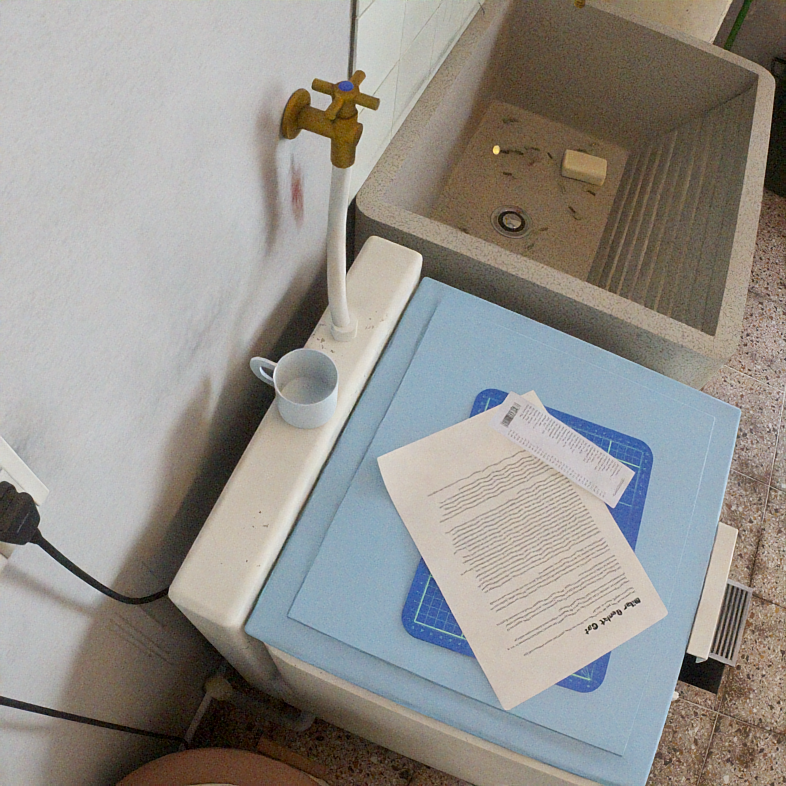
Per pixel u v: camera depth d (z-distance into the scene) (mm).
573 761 690
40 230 410
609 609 759
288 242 845
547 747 695
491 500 806
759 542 1727
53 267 438
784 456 1844
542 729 703
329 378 805
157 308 600
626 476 832
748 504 1772
